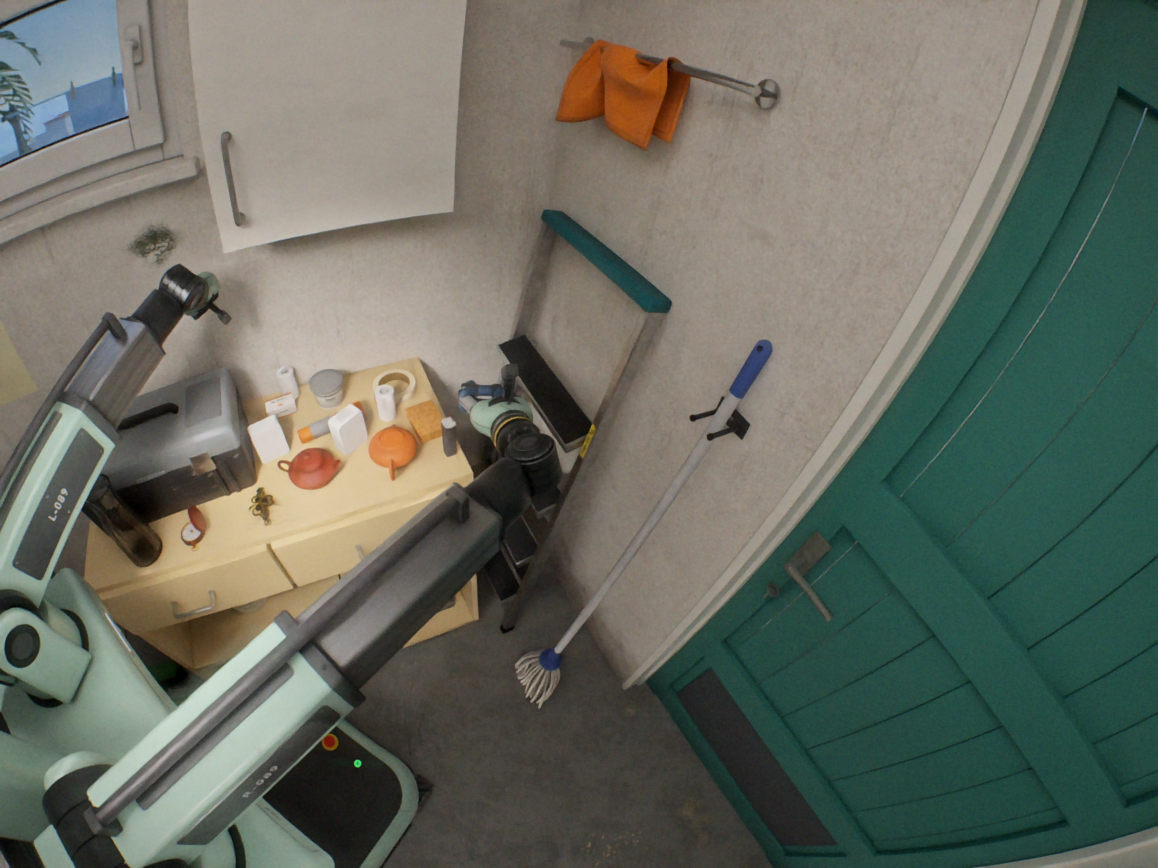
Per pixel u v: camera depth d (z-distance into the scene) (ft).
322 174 1.982
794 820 3.132
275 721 0.940
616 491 3.923
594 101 2.393
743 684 3.397
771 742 3.203
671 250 2.605
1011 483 1.513
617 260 2.933
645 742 4.505
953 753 1.793
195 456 2.344
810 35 1.425
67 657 1.056
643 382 3.201
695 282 2.516
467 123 2.836
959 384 1.616
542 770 4.162
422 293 3.616
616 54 2.076
